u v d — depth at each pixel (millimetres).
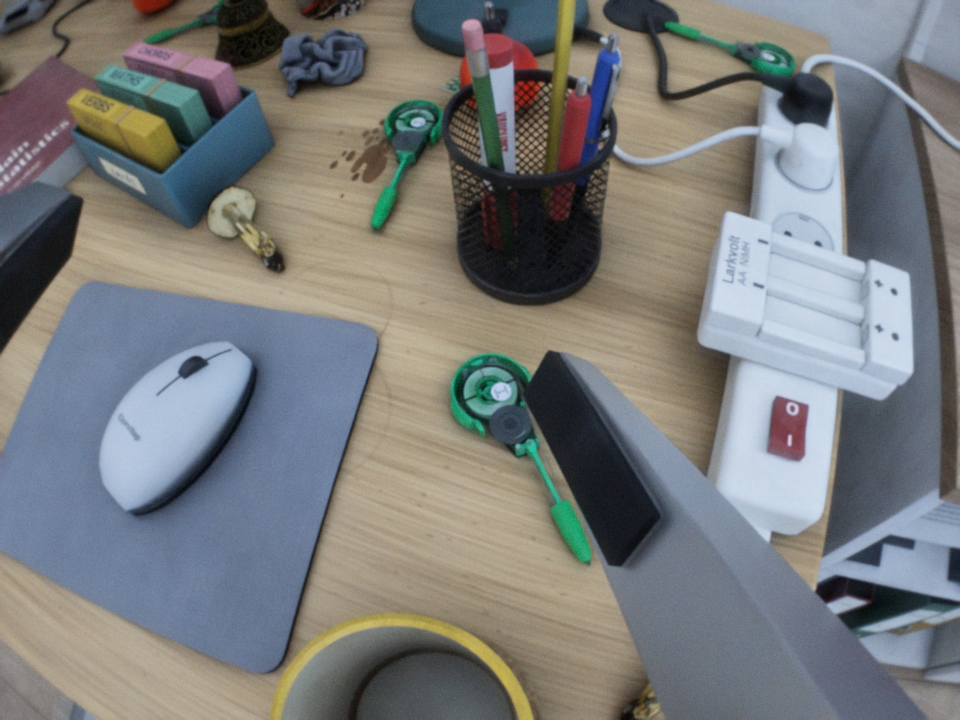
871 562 543
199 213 397
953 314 338
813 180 333
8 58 596
